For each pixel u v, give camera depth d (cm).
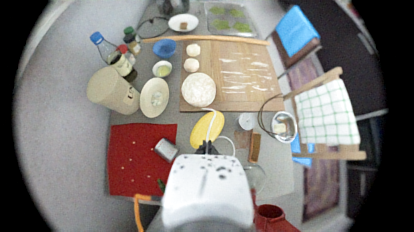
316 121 41.9
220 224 5.1
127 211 41.9
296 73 133.6
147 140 35.3
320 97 40.4
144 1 55.6
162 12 50.4
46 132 15.5
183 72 40.4
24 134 10.7
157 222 42.0
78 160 23.7
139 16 53.8
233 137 36.3
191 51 40.0
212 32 48.6
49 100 16.4
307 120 47.3
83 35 23.2
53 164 16.2
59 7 11.6
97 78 25.0
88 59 27.0
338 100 31.5
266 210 21.0
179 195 9.3
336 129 33.2
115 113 37.7
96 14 25.6
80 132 25.5
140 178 32.0
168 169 33.1
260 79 40.4
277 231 13.2
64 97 20.4
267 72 41.5
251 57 43.2
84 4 20.0
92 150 29.5
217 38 43.8
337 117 32.2
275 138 34.1
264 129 35.0
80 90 25.4
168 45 43.6
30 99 12.0
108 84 24.5
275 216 19.3
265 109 37.2
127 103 31.6
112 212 32.5
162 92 39.0
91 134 29.7
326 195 89.8
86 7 21.0
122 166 32.7
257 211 20.4
